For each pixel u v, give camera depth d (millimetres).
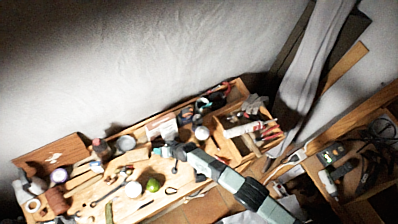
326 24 1565
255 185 1083
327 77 1978
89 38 1038
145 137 1797
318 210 2304
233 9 1331
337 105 2067
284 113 2014
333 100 2080
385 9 1506
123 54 1213
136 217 1583
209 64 1655
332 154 1699
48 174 1661
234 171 1134
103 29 1039
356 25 1612
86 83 1248
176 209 2444
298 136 2647
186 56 1464
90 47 1080
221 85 2006
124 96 1495
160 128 1638
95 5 935
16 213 2125
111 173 1657
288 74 1874
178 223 2406
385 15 1518
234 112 1847
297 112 1994
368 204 1465
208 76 1777
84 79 1219
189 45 1395
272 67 2043
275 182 2374
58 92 1208
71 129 1516
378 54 1638
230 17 1372
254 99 1806
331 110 2141
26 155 1486
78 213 1568
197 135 1659
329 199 1662
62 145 1557
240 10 1362
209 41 1457
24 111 1207
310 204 2332
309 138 2342
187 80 1692
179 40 1316
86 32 1008
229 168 1141
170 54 1377
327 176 1655
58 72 1110
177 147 1347
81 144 1621
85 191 1611
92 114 1487
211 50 1539
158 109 1828
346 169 1690
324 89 2041
